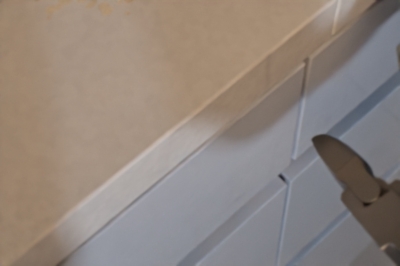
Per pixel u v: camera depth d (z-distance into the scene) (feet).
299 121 1.743
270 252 2.390
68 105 1.212
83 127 1.193
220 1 1.294
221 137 1.463
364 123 2.141
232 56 1.243
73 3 1.303
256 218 2.019
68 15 1.292
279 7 1.284
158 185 1.407
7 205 1.138
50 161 1.168
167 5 1.295
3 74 1.243
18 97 1.222
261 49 1.247
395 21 1.726
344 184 1.302
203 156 1.464
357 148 2.279
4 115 1.208
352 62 1.710
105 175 1.154
